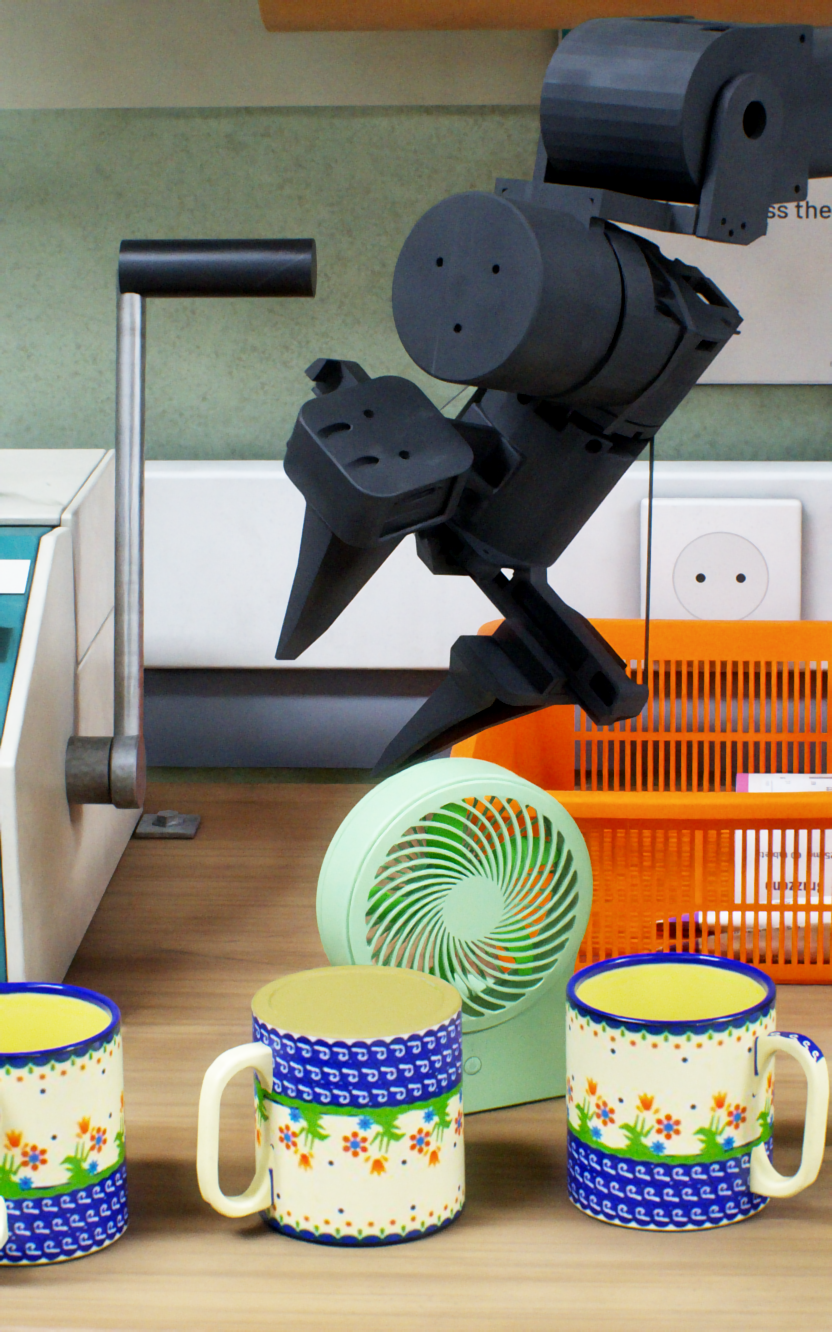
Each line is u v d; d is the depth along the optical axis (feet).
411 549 6.731
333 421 4.077
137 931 6.058
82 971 5.880
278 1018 4.848
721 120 4.094
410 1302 4.697
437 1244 4.867
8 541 5.764
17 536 5.771
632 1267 4.788
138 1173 5.104
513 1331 4.611
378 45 6.663
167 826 6.537
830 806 5.608
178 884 6.282
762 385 6.769
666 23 4.179
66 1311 4.680
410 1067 4.815
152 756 6.916
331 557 4.440
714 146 4.099
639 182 4.163
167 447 6.877
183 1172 5.106
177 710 6.890
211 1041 5.582
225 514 6.739
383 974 5.011
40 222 6.788
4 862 5.455
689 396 6.784
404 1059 4.808
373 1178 4.835
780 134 4.167
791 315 6.706
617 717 4.250
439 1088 4.854
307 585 4.454
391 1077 4.807
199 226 6.769
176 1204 5.002
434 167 6.712
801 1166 4.863
